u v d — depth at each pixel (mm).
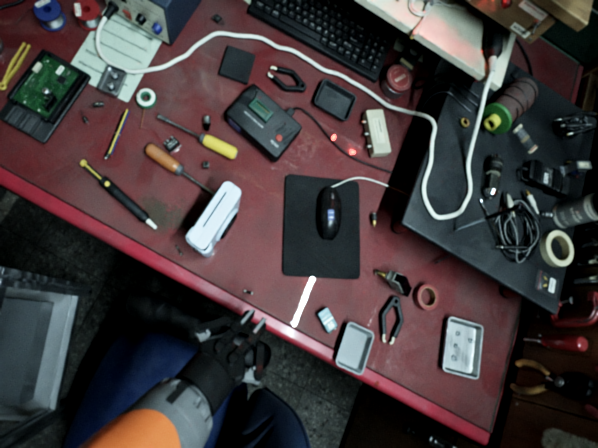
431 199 789
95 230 753
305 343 797
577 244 848
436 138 823
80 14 803
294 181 862
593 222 816
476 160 834
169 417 444
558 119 848
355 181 895
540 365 791
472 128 850
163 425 434
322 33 937
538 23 656
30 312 1173
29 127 744
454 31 752
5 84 764
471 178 821
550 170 839
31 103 750
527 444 751
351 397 1581
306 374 1561
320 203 842
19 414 1195
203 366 521
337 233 844
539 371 802
